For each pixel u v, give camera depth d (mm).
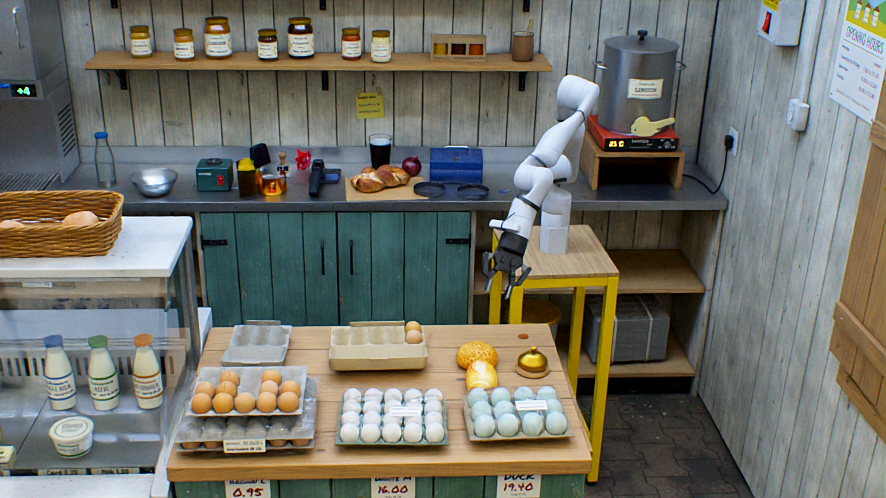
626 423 3867
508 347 2688
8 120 3583
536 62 3683
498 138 3954
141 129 3857
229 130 3878
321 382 2508
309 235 3630
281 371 2369
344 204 3581
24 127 3597
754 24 3405
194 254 4059
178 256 2364
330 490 2283
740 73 3542
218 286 3695
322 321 3783
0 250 2268
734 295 3618
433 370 2572
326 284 3718
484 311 4280
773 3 3049
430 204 3600
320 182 3743
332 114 3875
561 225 3231
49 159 3653
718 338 3792
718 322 3791
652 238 4178
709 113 3877
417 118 3900
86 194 2453
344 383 2506
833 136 2822
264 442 2196
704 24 3808
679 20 3795
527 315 4006
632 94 3612
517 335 2748
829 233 2846
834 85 2805
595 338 3958
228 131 3879
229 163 3660
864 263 2483
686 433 3812
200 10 3680
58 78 3629
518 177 2674
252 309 3744
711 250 3792
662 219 4146
